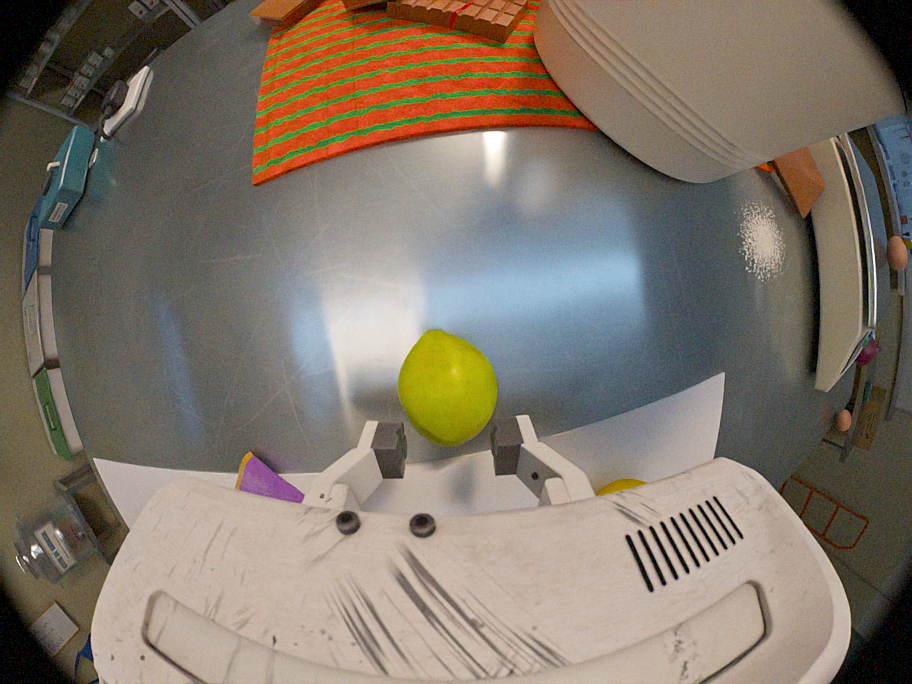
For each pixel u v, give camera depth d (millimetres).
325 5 106
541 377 156
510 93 128
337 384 153
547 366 155
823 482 664
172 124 118
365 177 138
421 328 150
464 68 124
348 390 154
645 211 144
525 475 90
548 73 125
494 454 98
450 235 144
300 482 160
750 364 162
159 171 125
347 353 151
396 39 118
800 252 149
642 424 161
